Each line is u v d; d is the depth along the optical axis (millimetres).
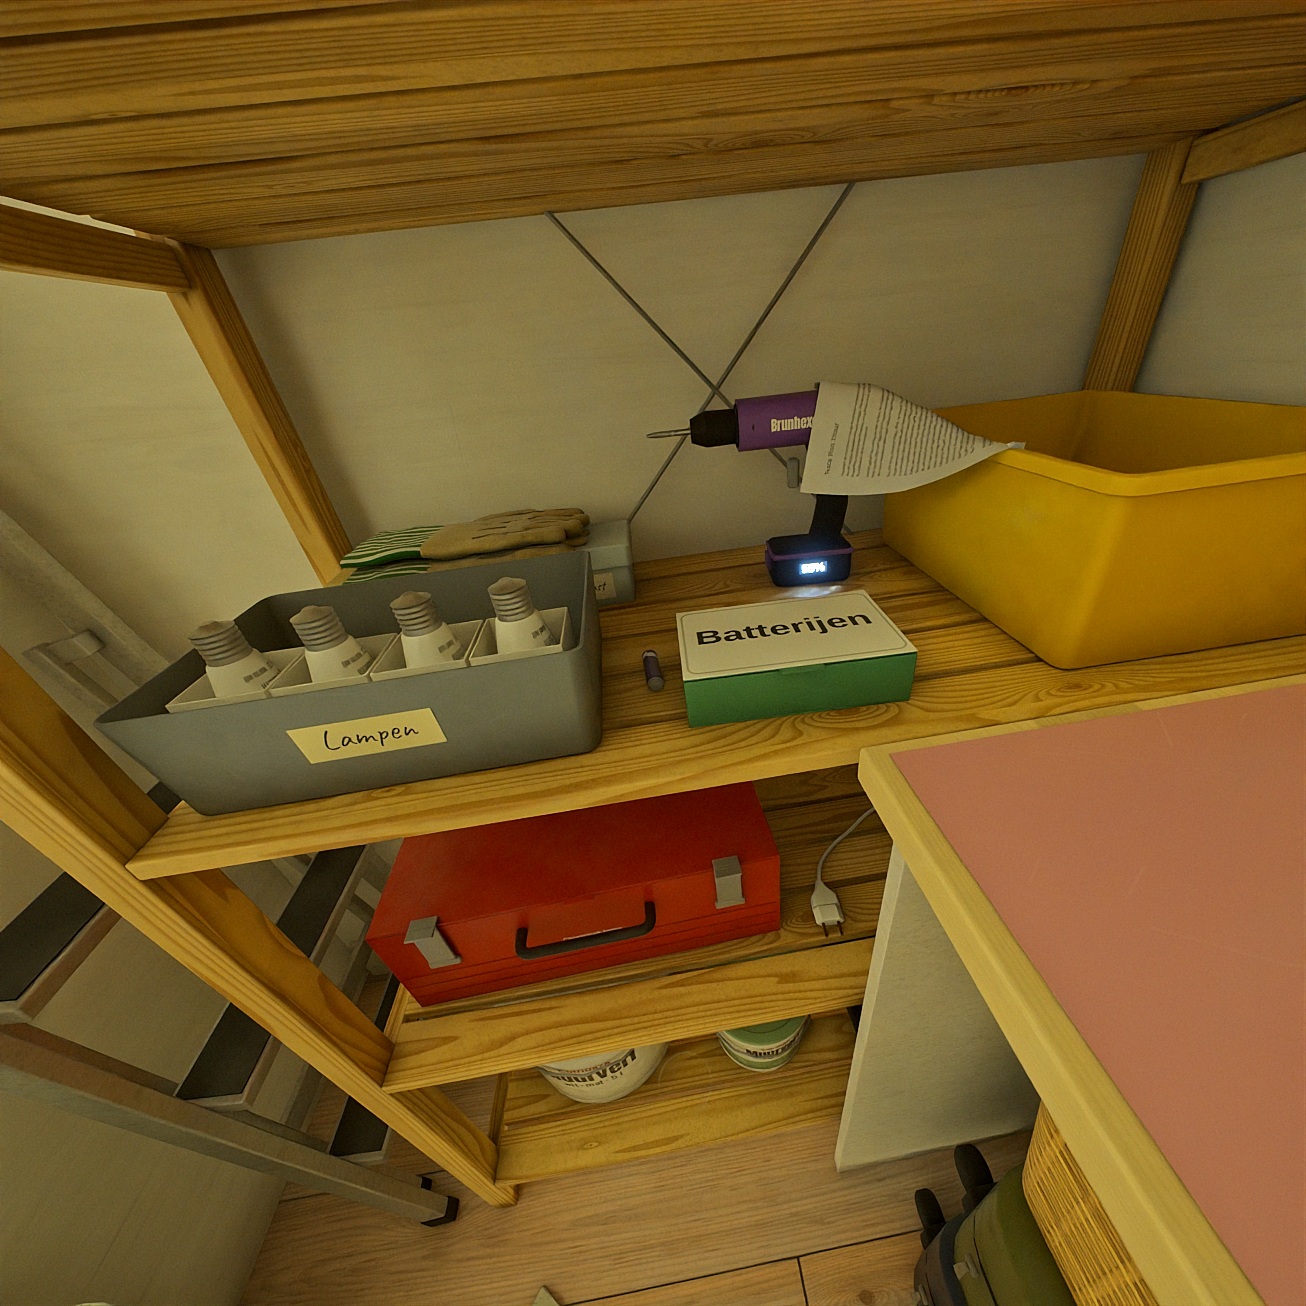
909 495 577
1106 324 607
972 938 222
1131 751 294
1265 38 305
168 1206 676
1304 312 468
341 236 501
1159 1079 170
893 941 427
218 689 348
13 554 550
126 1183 633
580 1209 798
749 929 623
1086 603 364
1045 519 382
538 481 645
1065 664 395
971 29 259
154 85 224
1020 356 639
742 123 341
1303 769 271
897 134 401
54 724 301
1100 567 348
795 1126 770
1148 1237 148
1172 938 207
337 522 618
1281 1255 136
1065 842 249
